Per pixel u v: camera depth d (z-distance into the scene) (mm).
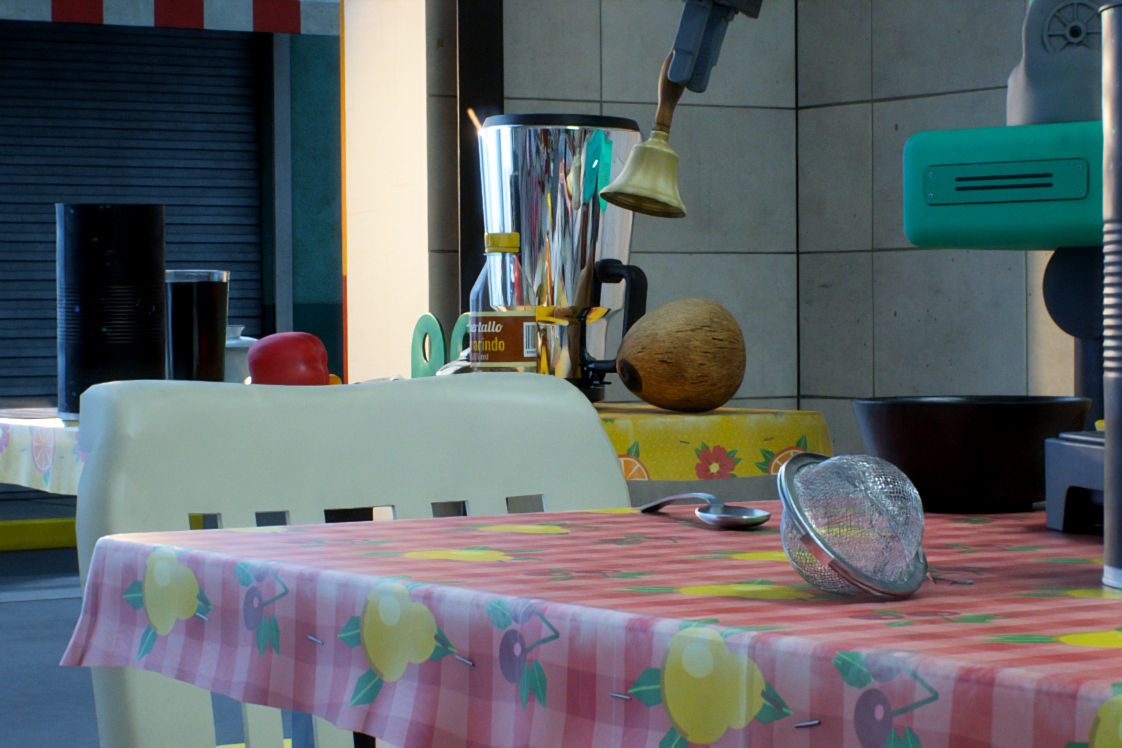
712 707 881
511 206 2874
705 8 2681
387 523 1336
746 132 4069
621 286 2908
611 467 1944
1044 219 2402
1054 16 2521
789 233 4113
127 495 1727
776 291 4103
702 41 2719
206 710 1744
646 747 907
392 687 1044
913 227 2495
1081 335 2522
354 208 3962
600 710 933
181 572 1192
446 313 3814
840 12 4028
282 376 2758
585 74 3924
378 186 3905
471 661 1000
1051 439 1263
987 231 2444
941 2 3849
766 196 4090
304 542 1229
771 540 1218
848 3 4013
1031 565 1089
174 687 1727
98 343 2674
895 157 3936
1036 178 2405
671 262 4005
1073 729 749
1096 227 2370
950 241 2477
